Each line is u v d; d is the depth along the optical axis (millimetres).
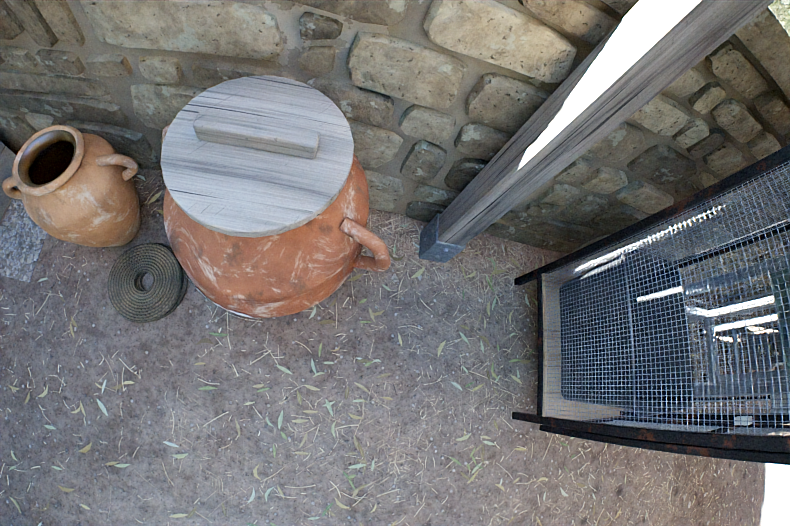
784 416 499
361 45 521
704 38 283
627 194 850
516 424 1059
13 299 682
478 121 707
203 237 432
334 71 601
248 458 800
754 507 1345
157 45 491
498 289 1200
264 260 458
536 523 963
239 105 416
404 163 867
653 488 1145
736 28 255
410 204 1079
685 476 1226
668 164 697
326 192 416
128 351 779
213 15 448
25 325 679
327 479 844
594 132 490
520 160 606
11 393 609
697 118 560
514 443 1036
